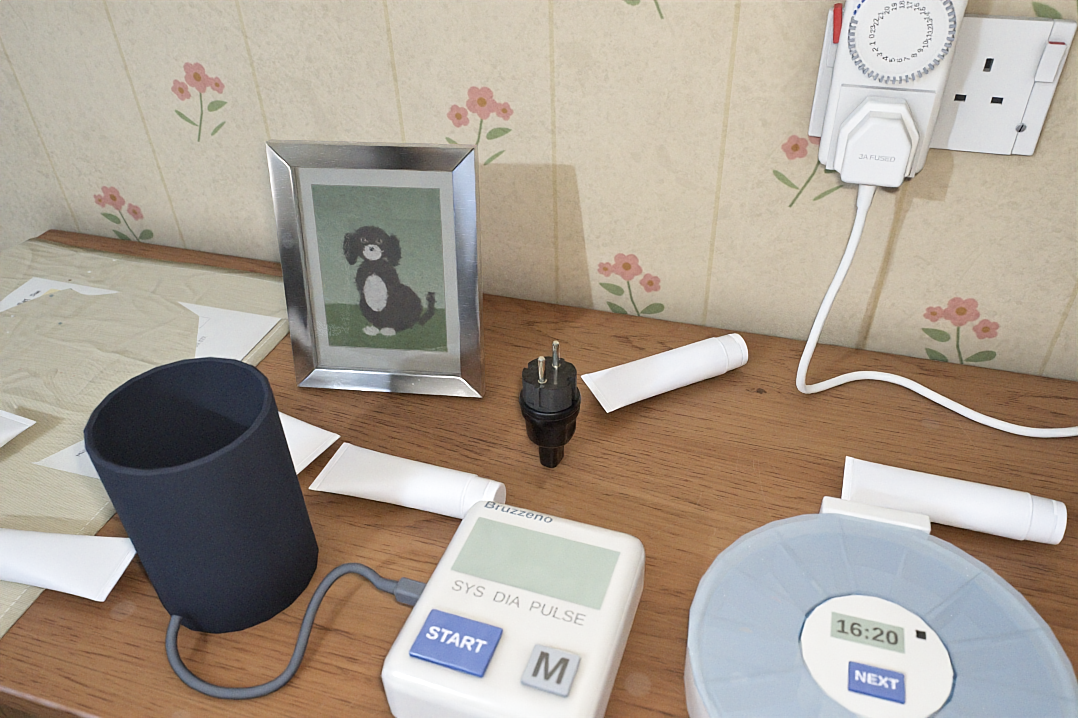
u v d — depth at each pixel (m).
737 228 0.664
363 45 0.666
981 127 0.559
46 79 0.781
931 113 0.531
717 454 0.596
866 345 0.692
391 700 0.424
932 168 0.592
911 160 0.534
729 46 0.584
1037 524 0.509
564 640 0.422
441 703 0.407
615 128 0.644
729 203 0.653
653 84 0.616
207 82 0.730
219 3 0.681
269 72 0.706
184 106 0.753
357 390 0.663
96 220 0.873
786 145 0.613
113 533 0.551
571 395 0.546
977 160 0.580
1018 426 0.601
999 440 0.600
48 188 0.866
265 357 0.701
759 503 0.558
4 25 0.759
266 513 0.459
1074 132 0.552
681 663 0.465
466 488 0.536
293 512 0.485
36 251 0.844
